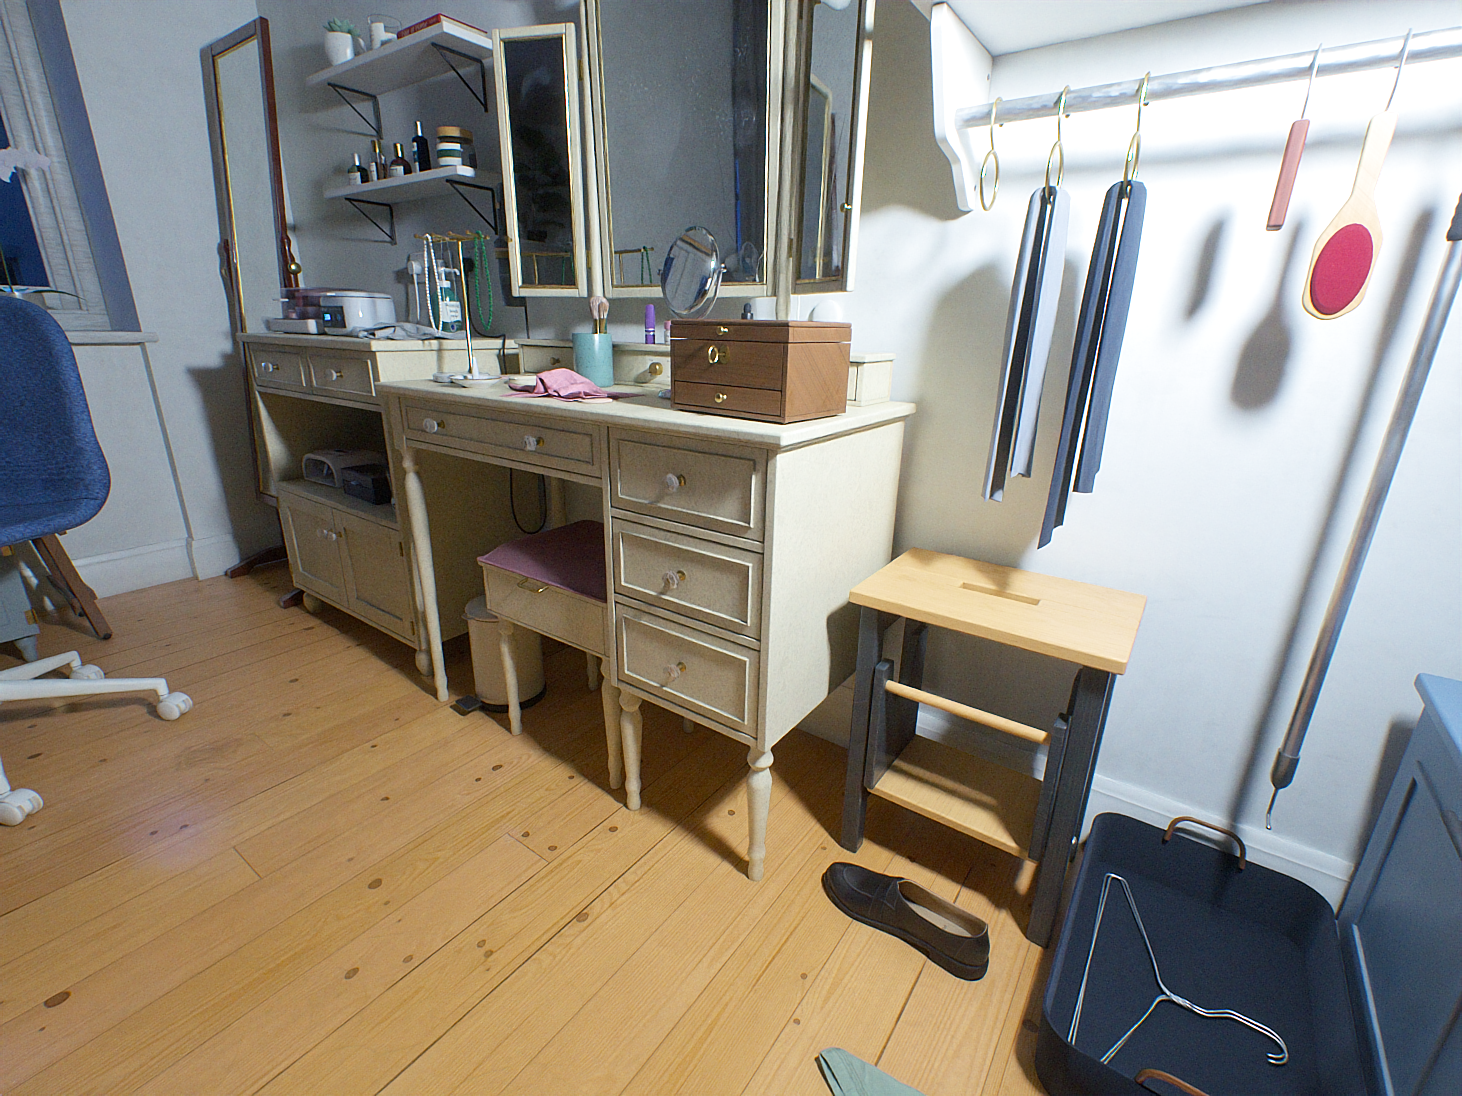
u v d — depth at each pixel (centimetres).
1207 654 103.3
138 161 200.0
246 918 102.6
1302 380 89.0
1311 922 98.6
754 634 96.2
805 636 104.0
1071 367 91.8
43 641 187.3
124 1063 82.5
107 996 90.5
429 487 160.5
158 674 171.3
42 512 135.1
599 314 131.0
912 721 123.1
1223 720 104.2
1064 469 92.9
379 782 133.2
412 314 206.4
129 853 114.5
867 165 115.2
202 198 213.8
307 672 173.7
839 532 106.5
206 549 232.2
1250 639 99.5
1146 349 98.2
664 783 134.4
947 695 131.1
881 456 114.4
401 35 155.9
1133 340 98.9
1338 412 87.7
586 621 121.7
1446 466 83.1
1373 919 84.5
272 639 191.0
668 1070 82.9
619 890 109.0
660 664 109.8
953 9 85.6
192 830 119.9
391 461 151.9
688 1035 87.0
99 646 185.1
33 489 138.4
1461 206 68.2
